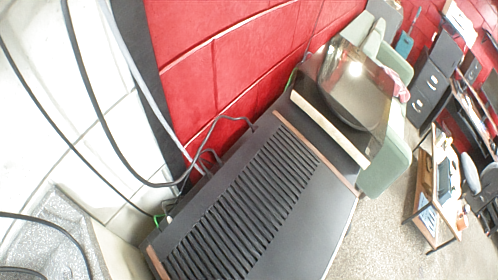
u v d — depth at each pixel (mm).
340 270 1070
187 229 343
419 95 1649
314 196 397
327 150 596
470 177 964
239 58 483
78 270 216
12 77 91
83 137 229
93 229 282
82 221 260
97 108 151
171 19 273
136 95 290
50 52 133
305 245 345
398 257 1091
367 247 1144
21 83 100
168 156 435
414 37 1761
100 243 283
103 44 198
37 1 89
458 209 842
